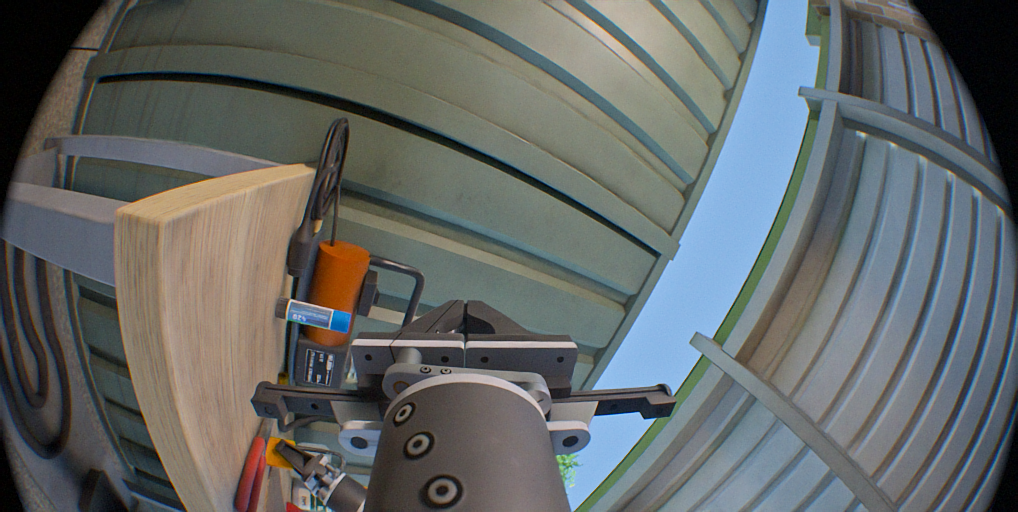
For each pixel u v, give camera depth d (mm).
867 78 469
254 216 163
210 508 132
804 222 882
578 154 635
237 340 186
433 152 539
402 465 63
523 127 568
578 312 868
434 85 470
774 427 1033
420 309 723
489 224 655
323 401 104
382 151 504
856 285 778
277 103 376
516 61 503
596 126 616
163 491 623
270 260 235
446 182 579
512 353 115
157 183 318
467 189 600
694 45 555
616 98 586
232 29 239
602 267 819
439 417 74
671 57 554
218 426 154
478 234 681
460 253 669
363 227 564
